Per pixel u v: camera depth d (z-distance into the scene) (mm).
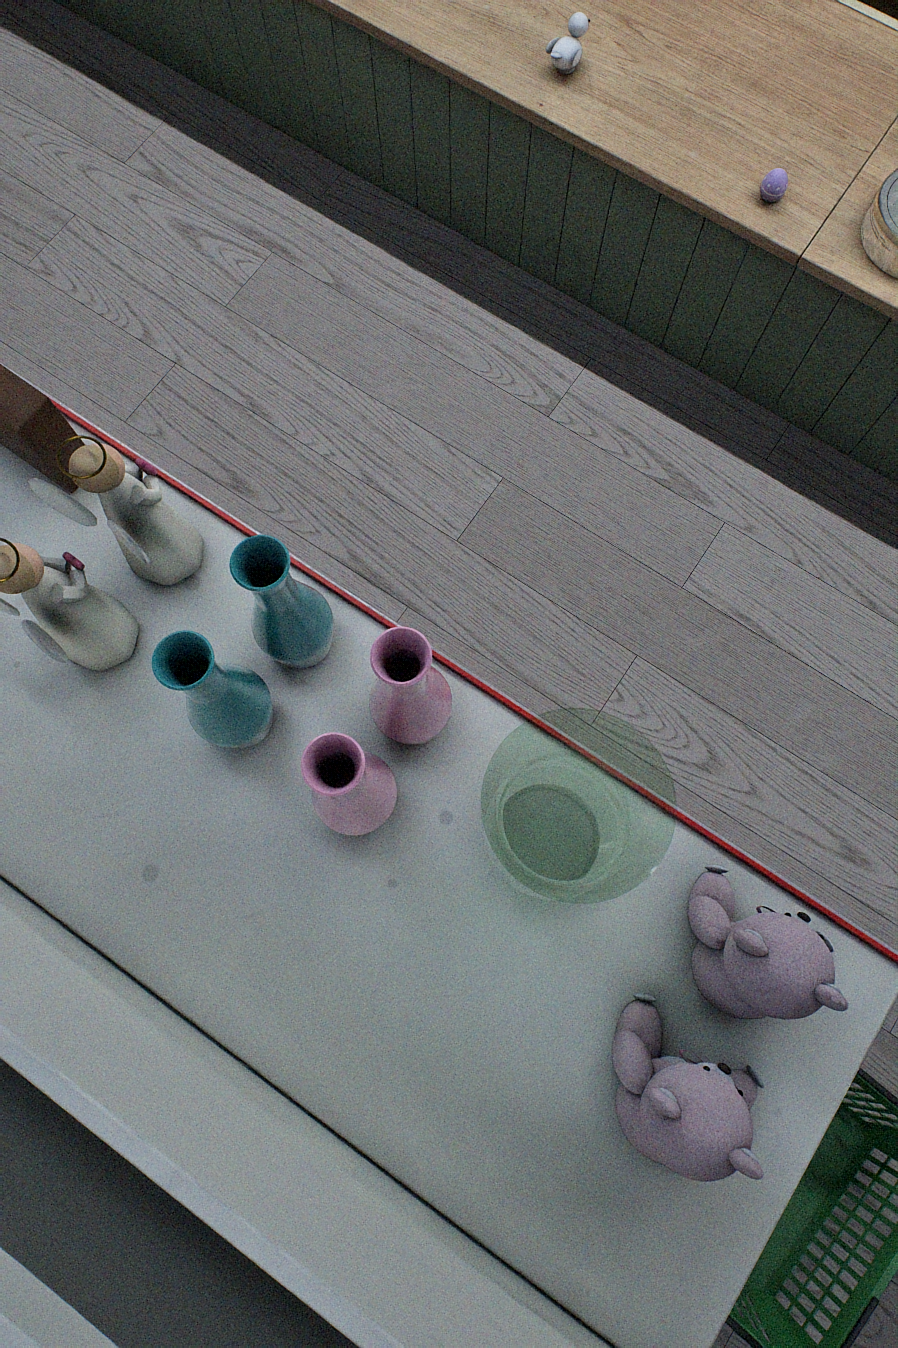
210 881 677
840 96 1714
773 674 1889
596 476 2007
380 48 1829
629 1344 600
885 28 1757
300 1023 651
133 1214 569
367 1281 449
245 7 1959
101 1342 440
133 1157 430
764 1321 1491
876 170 1671
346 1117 635
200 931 668
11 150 2237
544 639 1910
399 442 2029
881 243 1579
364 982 659
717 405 2052
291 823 688
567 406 2052
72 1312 447
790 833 1805
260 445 2027
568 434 2034
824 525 1976
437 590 1938
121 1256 518
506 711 710
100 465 590
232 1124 526
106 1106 438
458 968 661
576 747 699
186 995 656
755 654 1901
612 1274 610
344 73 1949
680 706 1872
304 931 668
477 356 2085
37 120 2260
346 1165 591
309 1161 553
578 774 698
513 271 2145
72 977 580
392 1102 638
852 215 1645
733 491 1997
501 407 2051
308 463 2016
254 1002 655
